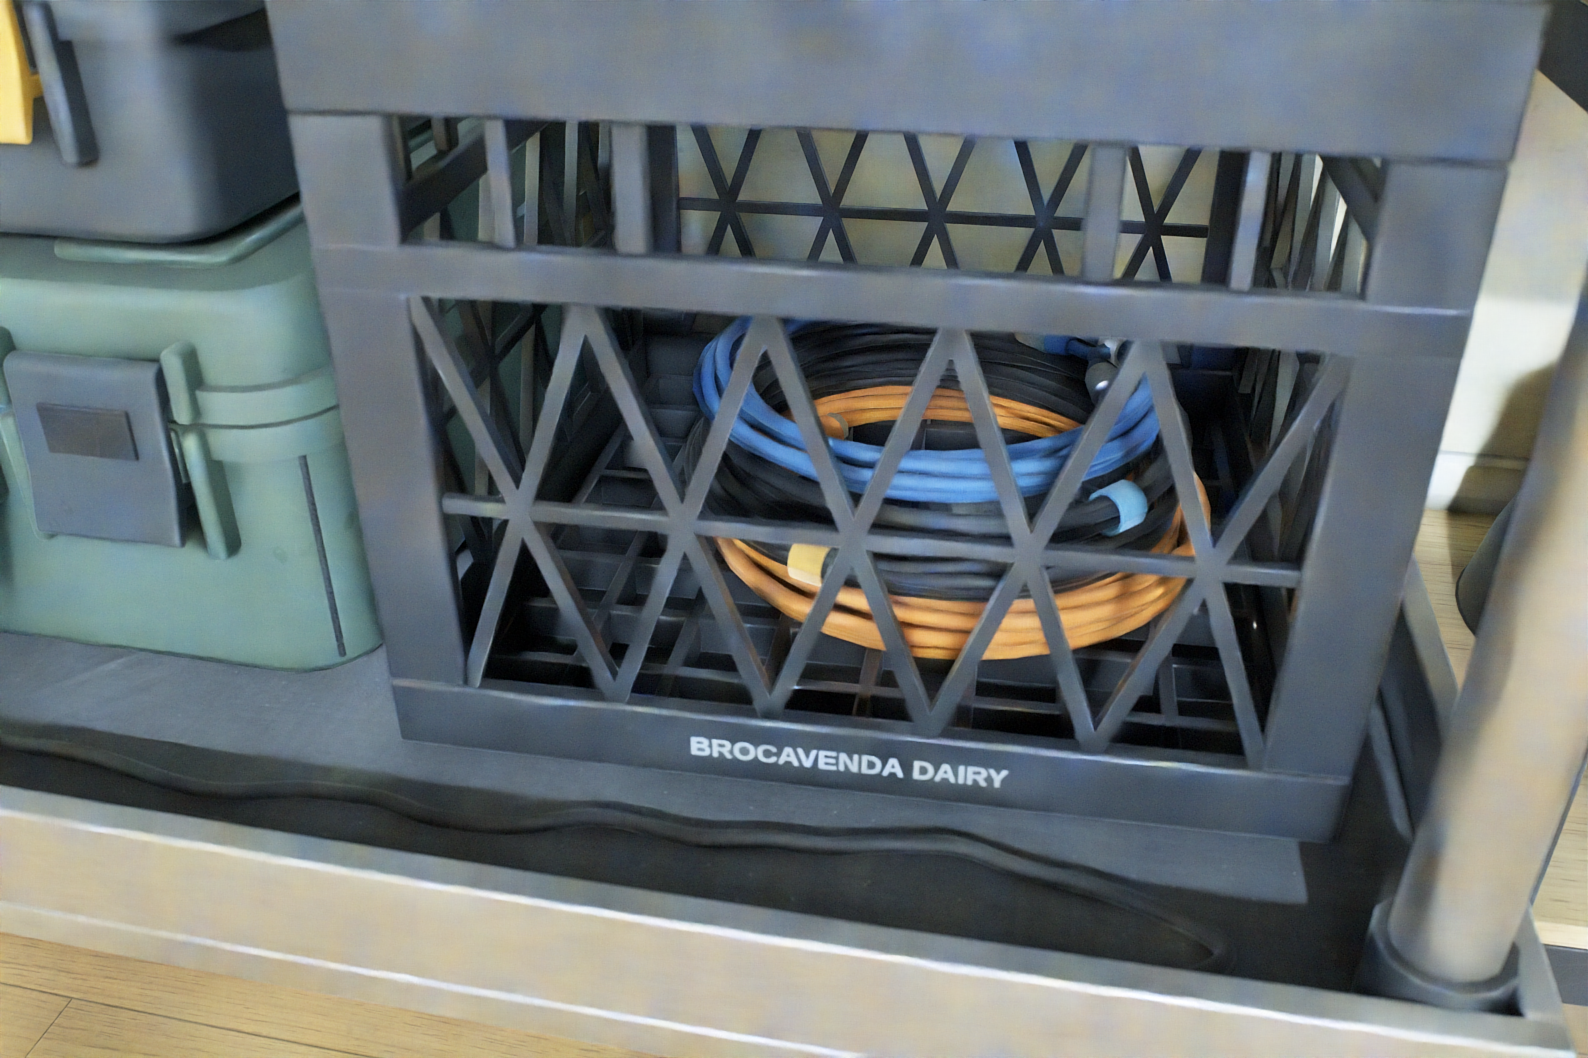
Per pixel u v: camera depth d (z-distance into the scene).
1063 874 0.456
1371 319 0.367
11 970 0.696
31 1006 0.676
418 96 0.380
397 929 0.420
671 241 0.733
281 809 0.492
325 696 0.549
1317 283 0.538
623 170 0.382
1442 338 0.366
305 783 0.495
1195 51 0.341
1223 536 0.409
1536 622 0.311
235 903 0.430
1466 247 0.353
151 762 0.514
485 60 0.372
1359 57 0.335
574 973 0.413
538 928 0.406
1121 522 0.521
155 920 0.444
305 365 0.493
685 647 0.546
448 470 0.516
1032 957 0.382
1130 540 0.541
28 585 0.557
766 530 0.435
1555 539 0.302
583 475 0.672
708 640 0.567
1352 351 0.372
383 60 0.377
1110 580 0.550
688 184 0.876
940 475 0.505
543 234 0.677
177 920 0.441
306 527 0.520
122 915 0.446
